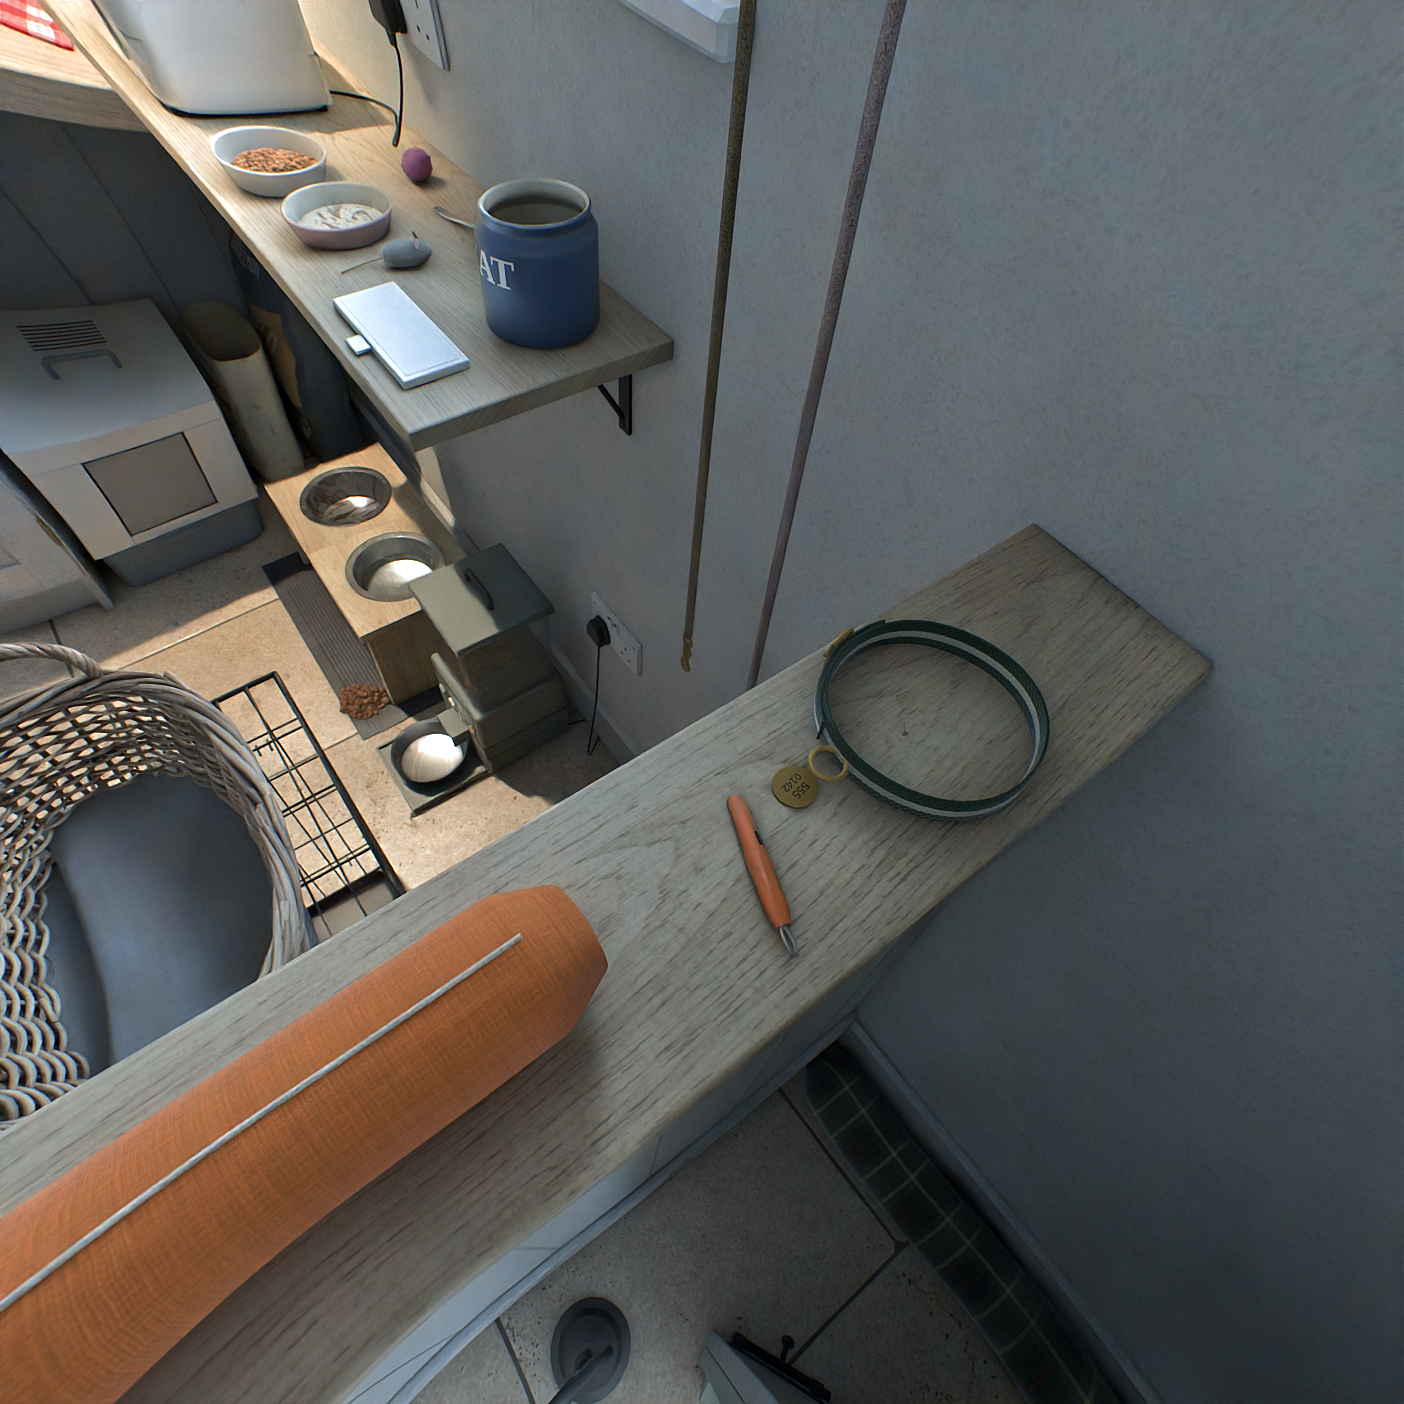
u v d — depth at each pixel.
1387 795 0.467
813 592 0.852
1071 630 0.524
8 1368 0.244
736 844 0.419
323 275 0.867
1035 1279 1.193
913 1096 1.260
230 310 1.928
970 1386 1.148
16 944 0.741
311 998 0.359
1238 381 0.428
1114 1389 1.149
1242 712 0.518
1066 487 0.550
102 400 1.631
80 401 1.623
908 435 0.644
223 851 0.804
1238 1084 0.676
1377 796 0.471
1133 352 0.467
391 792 1.618
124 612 1.820
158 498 1.728
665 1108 0.345
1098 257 0.457
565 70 0.772
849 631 0.477
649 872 0.406
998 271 0.513
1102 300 0.467
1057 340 0.503
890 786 0.423
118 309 1.814
